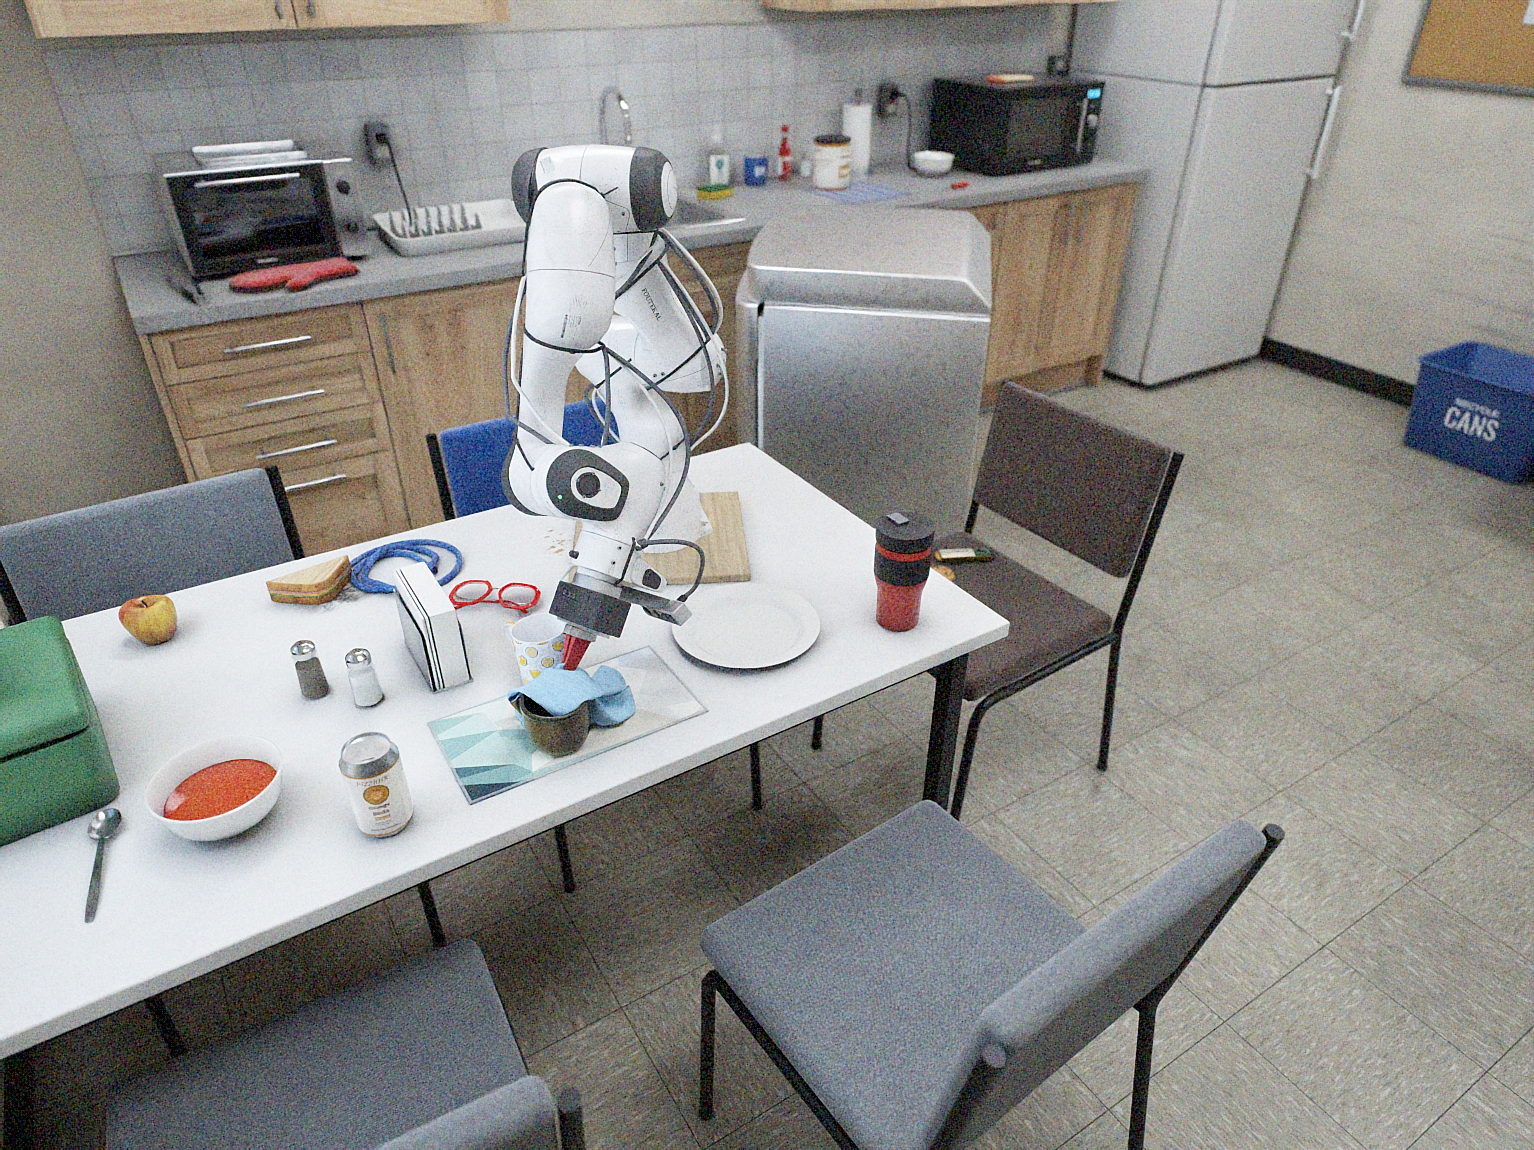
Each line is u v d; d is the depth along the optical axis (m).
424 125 3.022
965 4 3.463
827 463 2.709
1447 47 3.730
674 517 1.721
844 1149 1.211
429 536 1.810
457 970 1.353
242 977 1.887
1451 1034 1.799
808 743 2.444
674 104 3.404
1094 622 2.056
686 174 3.543
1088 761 2.394
